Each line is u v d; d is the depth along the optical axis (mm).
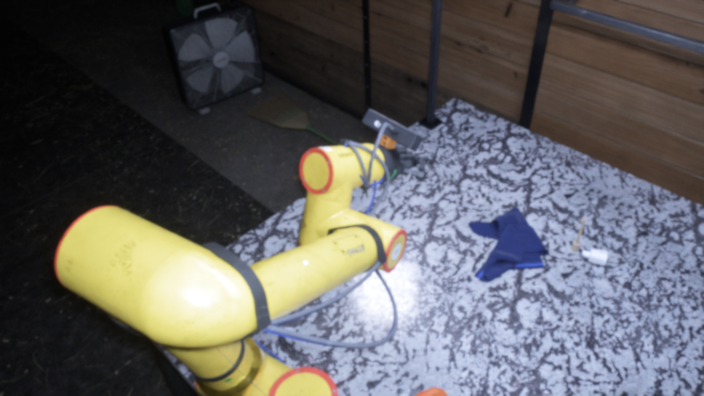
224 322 610
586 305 1333
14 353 2204
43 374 2128
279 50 3570
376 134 3214
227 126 3337
